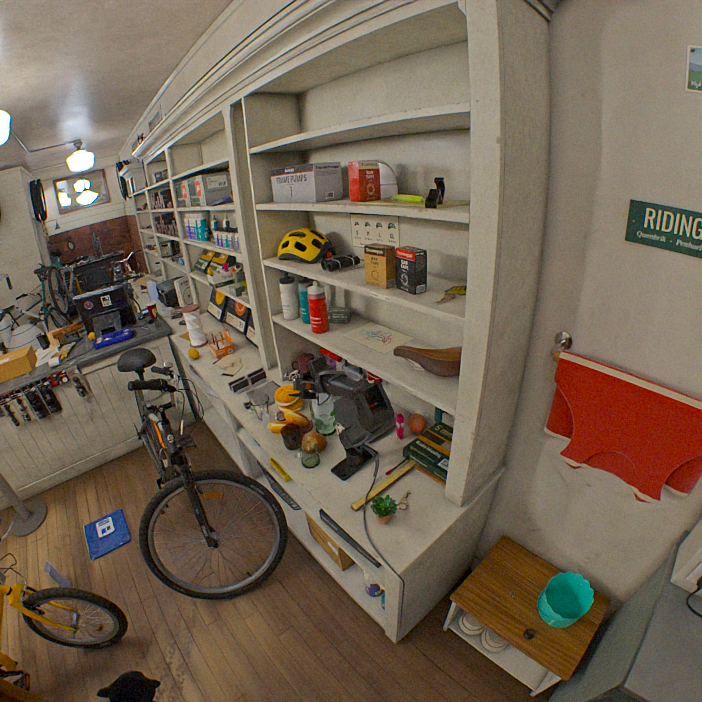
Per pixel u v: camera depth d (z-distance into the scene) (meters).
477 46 0.538
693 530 0.692
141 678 0.844
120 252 6.121
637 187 0.633
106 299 2.350
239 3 1.404
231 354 2.138
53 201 5.304
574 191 0.754
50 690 0.893
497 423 1.035
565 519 1.089
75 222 5.708
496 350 0.850
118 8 1.159
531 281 0.882
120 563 1.619
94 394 2.203
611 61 0.548
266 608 1.468
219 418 2.722
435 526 1.025
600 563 1.007
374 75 1.039
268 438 1.445
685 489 0.657
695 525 0.709
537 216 0.799
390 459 1.307
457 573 1.457
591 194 0.725
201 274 2.551
